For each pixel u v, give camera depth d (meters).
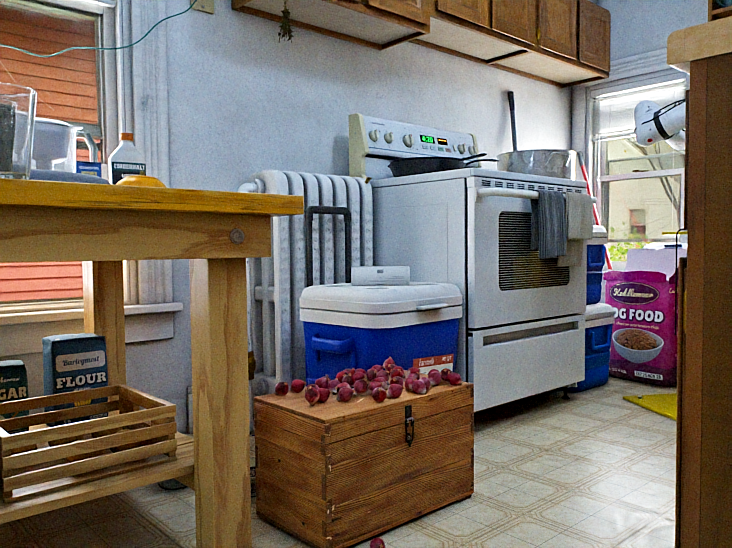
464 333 2.194
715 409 0.704
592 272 2.916
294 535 1.424
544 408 2.559
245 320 1.325
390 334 1.854
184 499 1.667
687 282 0.722
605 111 3.798
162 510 1.598
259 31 2.415
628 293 3.038
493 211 2.213
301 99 2.556
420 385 1.531
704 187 0.704
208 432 1.293
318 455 1.343
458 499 1.630
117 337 1.843
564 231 2.377
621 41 3.683
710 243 0.701
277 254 2.193
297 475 1.405
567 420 2.381
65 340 1.629
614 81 3.725
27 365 1.908
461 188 2.176
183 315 2.241
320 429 1.334
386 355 1.857
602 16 3.511
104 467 1.278
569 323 2.629
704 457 0.715
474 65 3.284
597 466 1.884
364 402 1.466
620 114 3.725
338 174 2.696
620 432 2.222
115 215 1.101
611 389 2.883
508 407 2.581
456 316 2.074
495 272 2.231
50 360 1.615
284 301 2.205
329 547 1.340
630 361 3.027
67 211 1.048
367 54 2.786
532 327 2.405
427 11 2.566
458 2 2.699
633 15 3.624
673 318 2.897
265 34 2.433
